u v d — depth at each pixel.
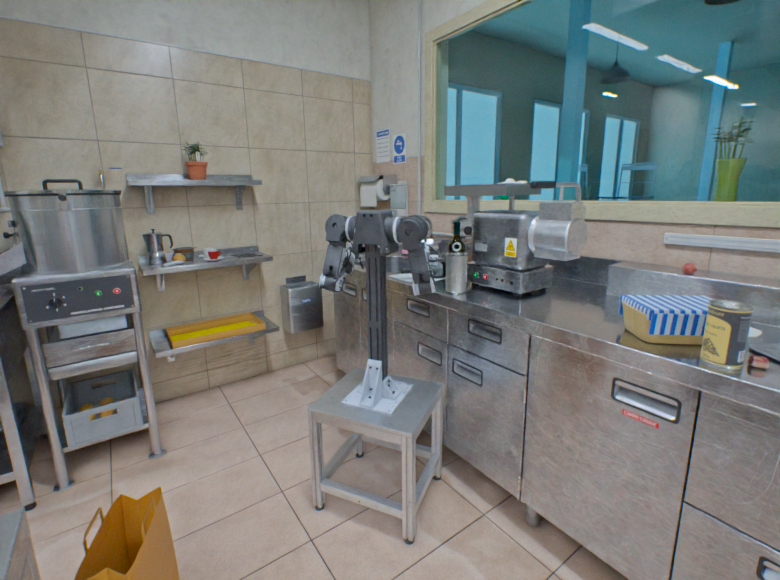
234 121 2.526
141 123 2.245
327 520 1.595
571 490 1.292
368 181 2.917
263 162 2.672
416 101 2.659
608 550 1.212
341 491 1.568
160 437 2.166
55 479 1.858
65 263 1.684
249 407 2.454
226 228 2.602
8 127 1.938
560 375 1.269
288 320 2.805
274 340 2.923
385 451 2.012
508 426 1.478
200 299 2.579
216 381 2.724
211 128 2.456
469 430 1.657
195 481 1.827
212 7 2.363
